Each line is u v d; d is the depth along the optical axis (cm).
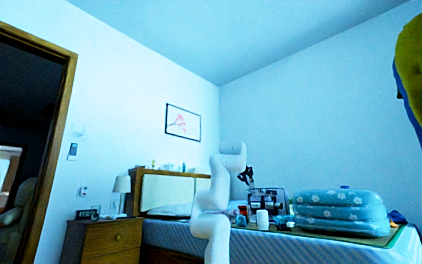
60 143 187.3
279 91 300.9
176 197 236.8
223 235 81.8
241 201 264.8
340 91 248.3
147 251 177.3
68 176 187.6
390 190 203.1
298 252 103.6
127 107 242.5
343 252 92.4
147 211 209.9
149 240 182.0
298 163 262.5
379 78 226.9
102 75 229.0
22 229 181.2
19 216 189.5
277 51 292.7
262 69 328.8
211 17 236.4
